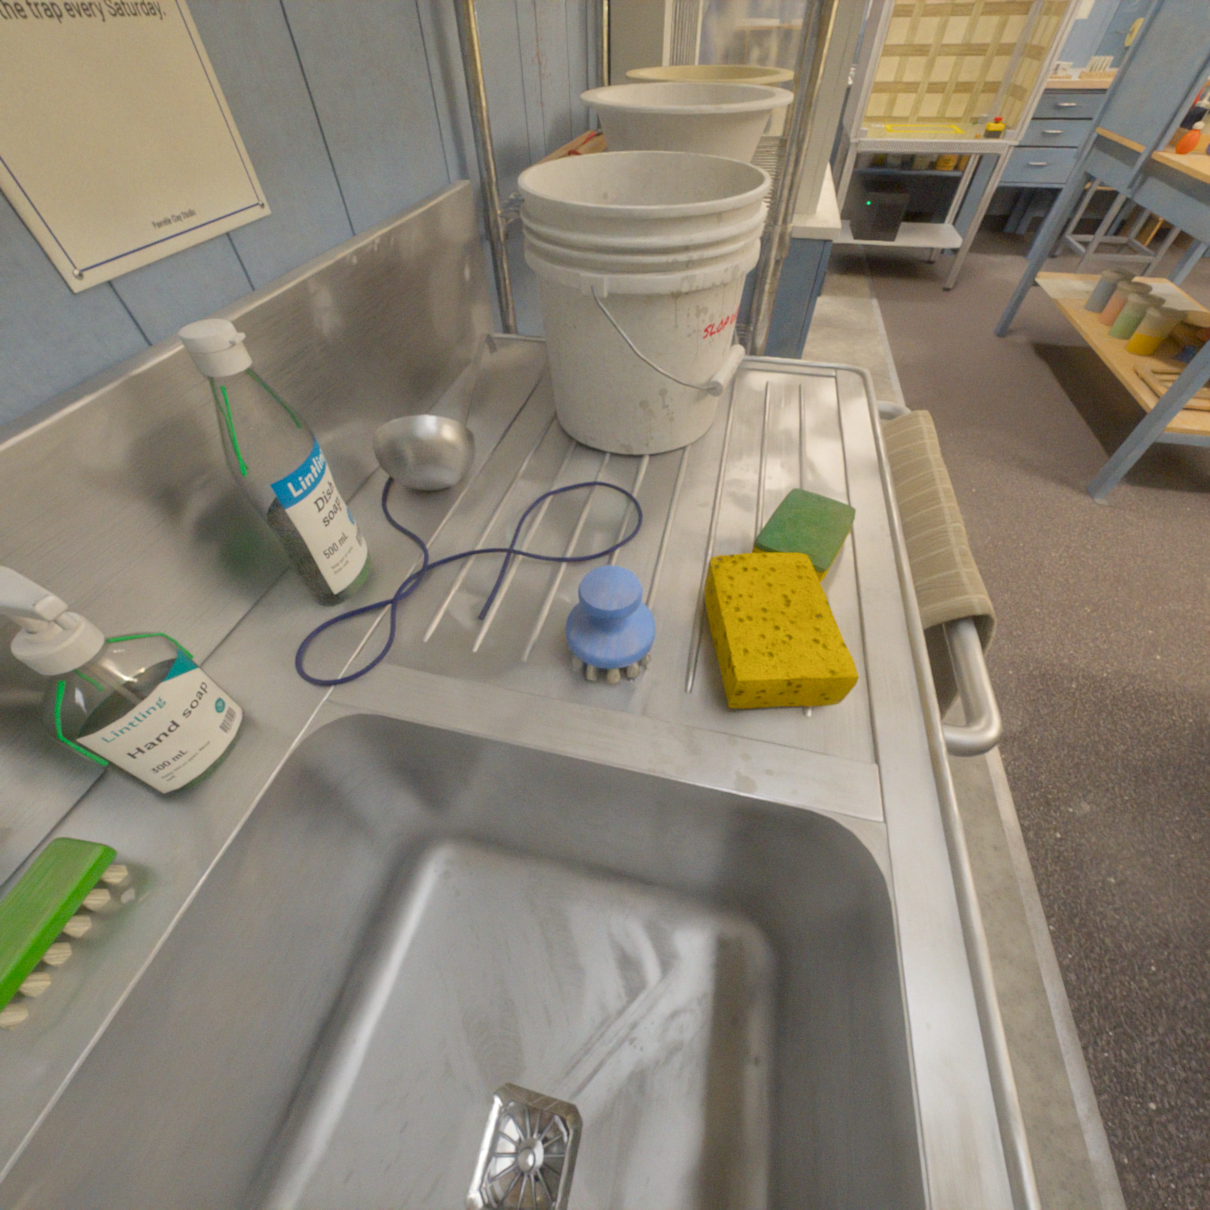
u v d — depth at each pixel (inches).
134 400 13.87
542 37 35.32
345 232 21.16
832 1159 13.22
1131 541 72.18
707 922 22.10
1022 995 39.67
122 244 13.70
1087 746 52.67
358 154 21.17
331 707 16.09
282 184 18.06
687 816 16.14
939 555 20.58
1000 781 50.28
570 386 23.45
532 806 18.70
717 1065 19.39
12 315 11.96
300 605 18.79
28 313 12.22
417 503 22.57
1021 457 85.50
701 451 25.23
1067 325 118.91
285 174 18.11
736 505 22.51
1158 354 82.91
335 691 16.42
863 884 13.83
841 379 29.49
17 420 12.07
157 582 15.24
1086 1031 38.32
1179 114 73.24
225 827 13.75
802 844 15.50
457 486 23.33
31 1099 10.41
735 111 26.05
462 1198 17.40
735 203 17.79
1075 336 115.09
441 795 20.15
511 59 31.79
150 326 14.75
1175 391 67.16
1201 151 75.82
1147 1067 37.05
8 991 10.83
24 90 11.51
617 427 23.72
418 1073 19.36
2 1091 10.49
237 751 15.14
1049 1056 37.42
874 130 122.13
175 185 14.70
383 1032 20.10
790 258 51.49
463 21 24.30
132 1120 12.11
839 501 20.62
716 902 21.75
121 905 12.59
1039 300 128.71
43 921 11.39
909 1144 10.17
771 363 30.86
